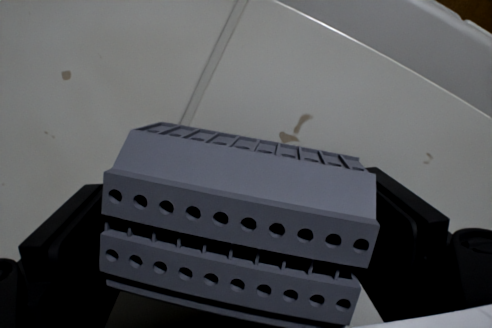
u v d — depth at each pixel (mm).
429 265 63
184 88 118
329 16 108
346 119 113
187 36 114
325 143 116
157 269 84
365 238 74
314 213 75
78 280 71
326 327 82
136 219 80
